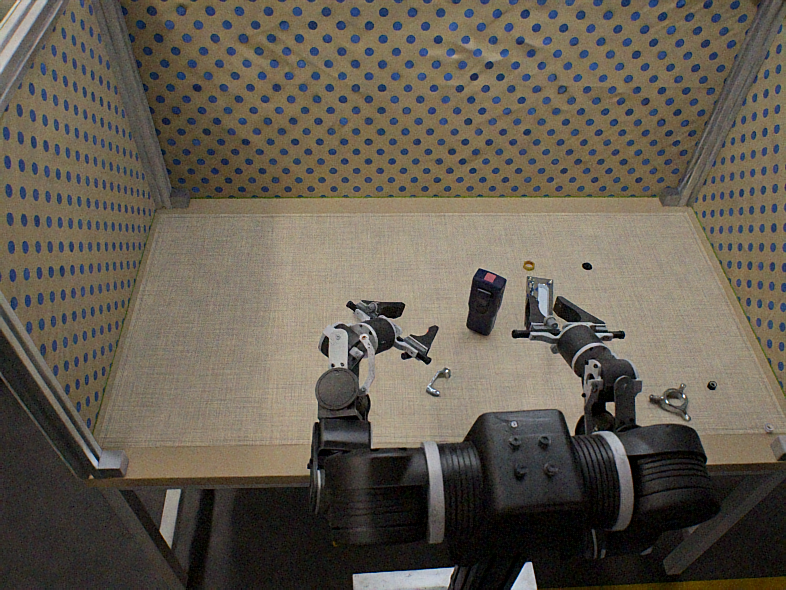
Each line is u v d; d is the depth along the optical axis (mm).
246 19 1325
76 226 1174
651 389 1338
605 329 958
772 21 1336
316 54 1389
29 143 1005
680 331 1439
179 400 1289
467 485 651
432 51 1394
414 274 1525
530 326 935
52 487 1895
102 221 1296
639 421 1289
